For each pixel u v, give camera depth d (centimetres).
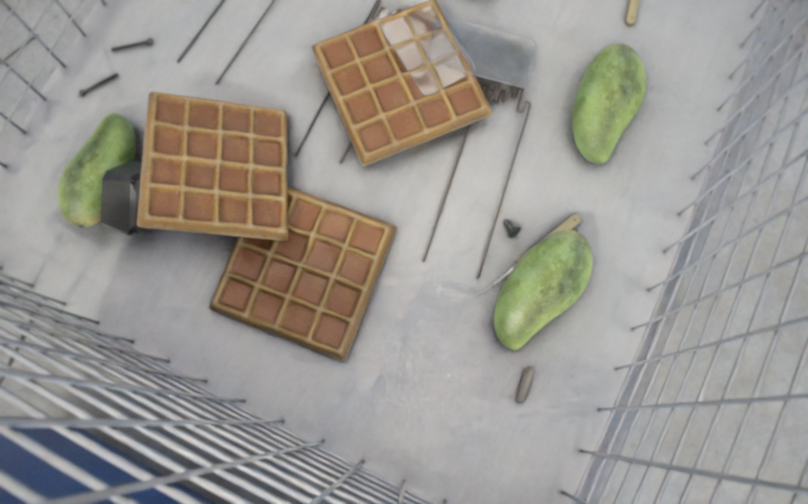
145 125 83.5
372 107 89.3
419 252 87.9
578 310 86.1
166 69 93.7
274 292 85.4
